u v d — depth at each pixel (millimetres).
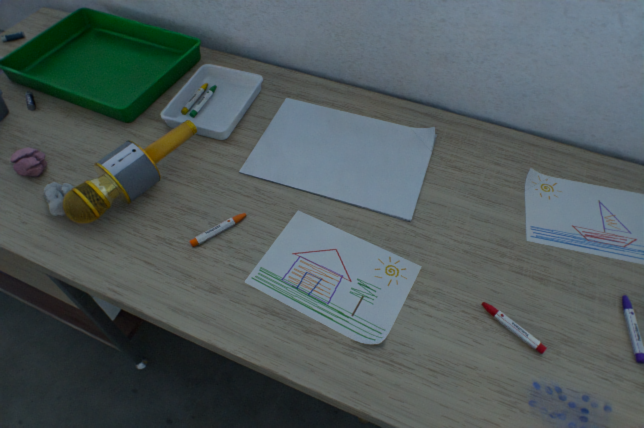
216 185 739
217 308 605
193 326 588
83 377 1074
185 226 688
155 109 857
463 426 514
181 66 898
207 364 1096
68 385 1061
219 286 625
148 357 1106
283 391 1058
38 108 859
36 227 685
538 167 768
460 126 831
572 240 674
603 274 638
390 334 583
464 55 780
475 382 545
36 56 947
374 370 554
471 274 638
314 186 733
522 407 527
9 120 838
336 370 554
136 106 821
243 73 881
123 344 973
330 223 693
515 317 598
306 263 648
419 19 765
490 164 771
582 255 658
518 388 541
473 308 606
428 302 611
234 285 626
